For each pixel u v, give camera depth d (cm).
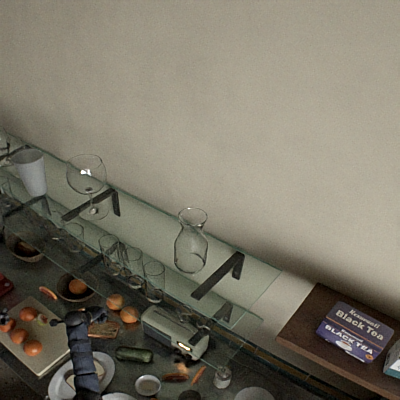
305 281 94.7
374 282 81.4
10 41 109.6
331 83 62.0
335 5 53.6
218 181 92.2
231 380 135.8
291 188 80.4
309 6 56.0
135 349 139.5
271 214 88.3
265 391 129.4
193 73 77.6
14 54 112.3
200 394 130.8
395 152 62.2
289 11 58.4
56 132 123.7
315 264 89.2
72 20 88.5
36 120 127.2
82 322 124.9
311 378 120.9
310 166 74.4
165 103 87.3
